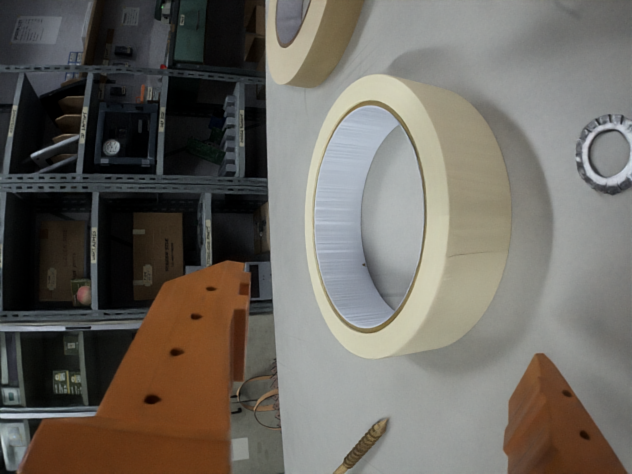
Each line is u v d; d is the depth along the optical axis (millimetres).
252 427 1619
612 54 68
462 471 113
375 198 167
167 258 1855
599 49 70
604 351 73
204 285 72
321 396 225
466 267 95
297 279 263
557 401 55
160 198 2017
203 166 2149
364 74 174
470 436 111
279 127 301
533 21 87
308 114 242
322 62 198
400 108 107
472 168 94
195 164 2132
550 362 65
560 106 83
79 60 1760
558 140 84
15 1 1770
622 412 67
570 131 81
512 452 61
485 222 95
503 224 98
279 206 300
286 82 222
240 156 1775
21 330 1318
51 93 1479
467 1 108
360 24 175
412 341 105
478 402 109
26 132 1585
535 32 87
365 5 170
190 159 2124
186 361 51
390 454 154
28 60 1794
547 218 88
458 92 117
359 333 132
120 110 1580
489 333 107
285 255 287
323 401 223
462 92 115
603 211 74
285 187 286
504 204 98
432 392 130
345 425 195
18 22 1774
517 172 97
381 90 116
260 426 1634
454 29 116
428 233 97
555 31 81
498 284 103
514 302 98
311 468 243
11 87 1744
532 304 93
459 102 108
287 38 241
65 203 1784
